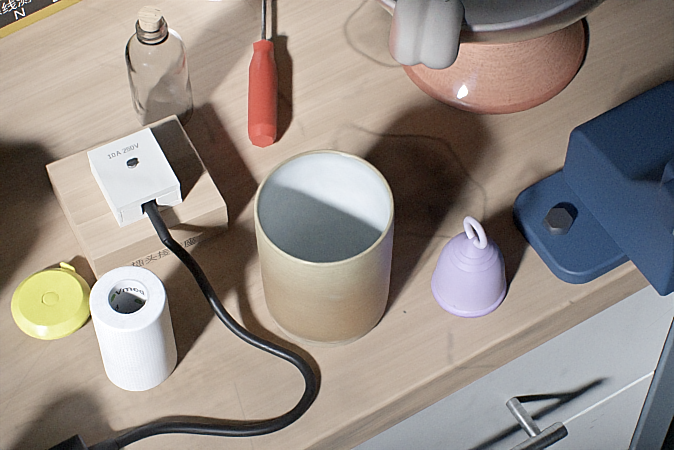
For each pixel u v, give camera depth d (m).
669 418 1.402
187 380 0.969
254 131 1.051
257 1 1.134
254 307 0.996
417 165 1.055
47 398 0.963
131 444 0.946
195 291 1.003
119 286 0.922
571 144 0.993
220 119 1.077
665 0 1.131
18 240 1.025
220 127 1.073
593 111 1.078
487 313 0.988
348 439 0.970
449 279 0.969
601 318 1.138
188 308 0.996
